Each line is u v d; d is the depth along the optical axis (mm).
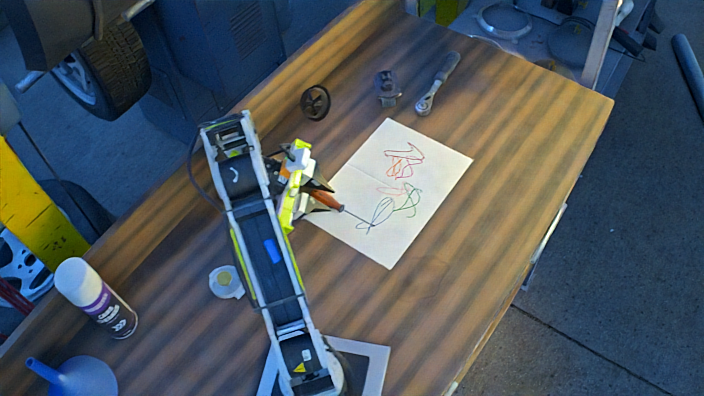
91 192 2257
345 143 1151
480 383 1692
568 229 1989
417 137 1146
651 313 1763
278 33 2245
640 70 2453
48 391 854
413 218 1035
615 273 1867
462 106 1189
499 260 971
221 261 1011
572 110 1164
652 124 2253
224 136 916
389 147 1136
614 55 1634
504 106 1182
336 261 995
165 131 2417
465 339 893
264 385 858
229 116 943
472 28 1737
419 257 988
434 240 1005
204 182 1077
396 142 1142
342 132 1169
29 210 887
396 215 1041
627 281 1844
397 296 948
